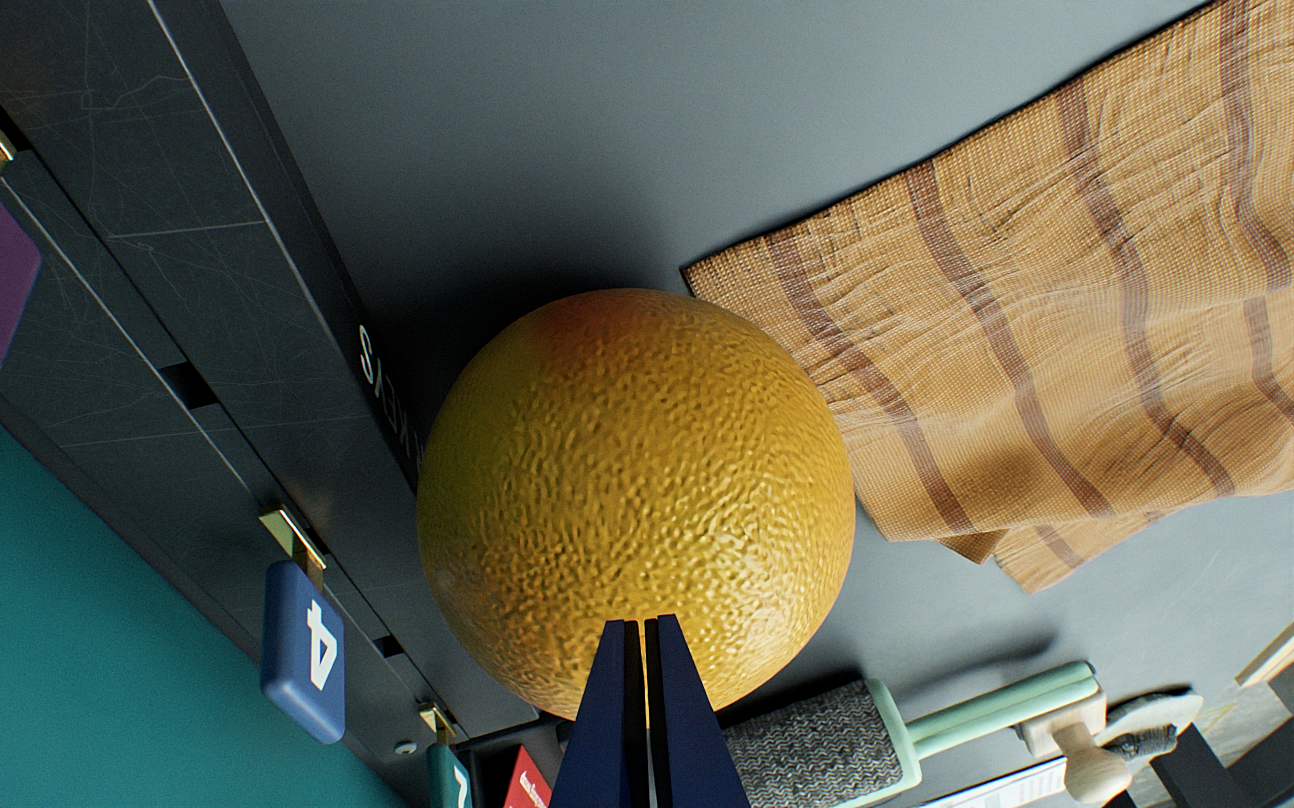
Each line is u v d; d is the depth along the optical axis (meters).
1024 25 0.193
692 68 0.180
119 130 0.126
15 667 0.181
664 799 0.095
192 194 0.136
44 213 0.132
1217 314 0.296
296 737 0.312
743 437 0.162
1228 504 0.423
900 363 0.266
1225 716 4.975
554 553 0.156
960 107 0.205
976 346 0.273
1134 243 0.247
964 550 0.358
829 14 0.179
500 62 0.168
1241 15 0.205
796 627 0.173
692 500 0.155
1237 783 6.190
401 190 0.183
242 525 0.196
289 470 0.187
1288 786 5.685
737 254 0.218
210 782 0.246
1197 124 0.228
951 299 0.253
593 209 0.199
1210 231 0.252
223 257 0.146
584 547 0.154
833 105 0.195
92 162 0.129
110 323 0.149
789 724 0.425
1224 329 0.304
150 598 0.240
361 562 0.218
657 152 0.192
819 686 0.455
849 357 0.258
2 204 0.114
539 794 0.420
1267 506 0.438
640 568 0.154
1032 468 0.319
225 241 0.144
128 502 0.181
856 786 0.407
